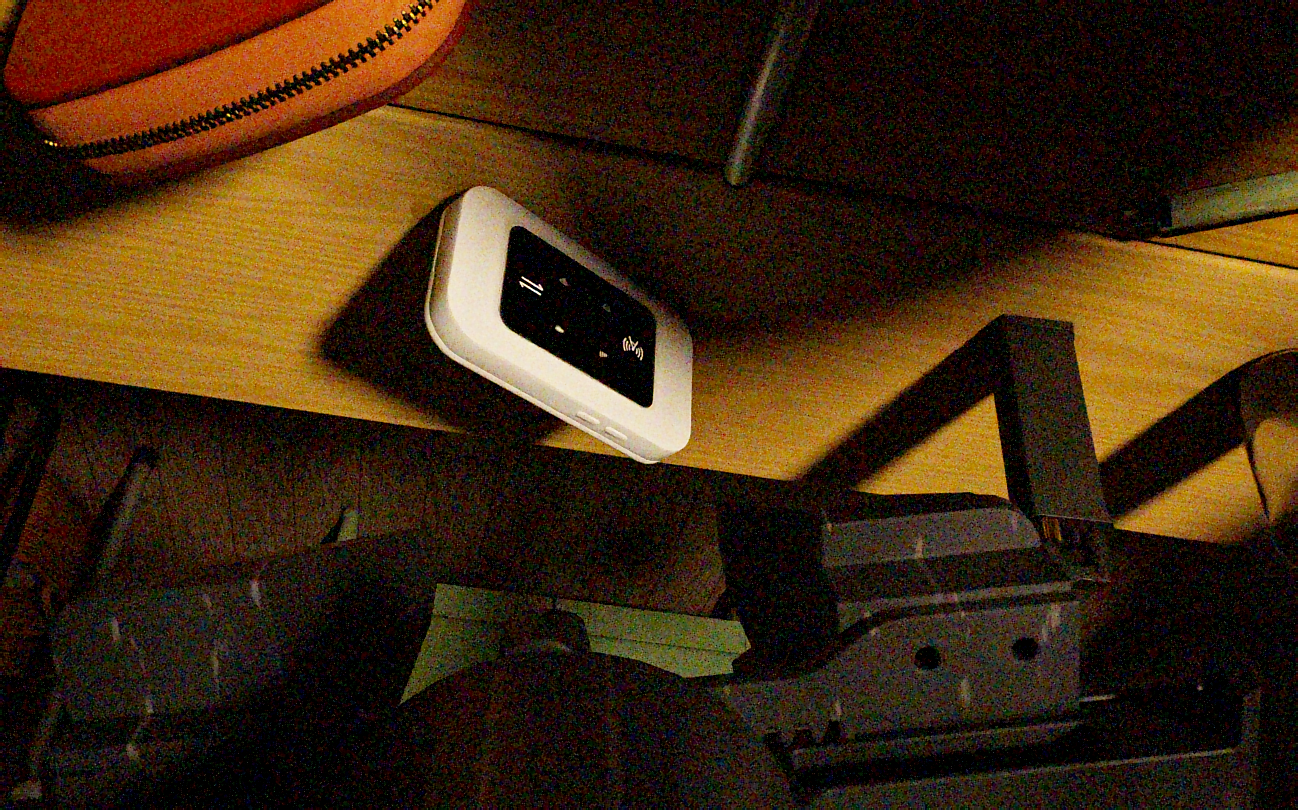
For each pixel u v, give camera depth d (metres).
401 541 0.217
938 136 0.367
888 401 0.476
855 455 0.507
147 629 0.162
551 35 0.343
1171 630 2.301
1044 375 0.418
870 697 0.154
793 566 0.181
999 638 0.152
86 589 0.164
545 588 2.268
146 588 0.162
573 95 0.360
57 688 1.759
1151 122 0.359
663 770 0.122
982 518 0.162
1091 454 0.402
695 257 0.414
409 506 2.046
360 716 0.154
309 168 0.388
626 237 0.407
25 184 0.399
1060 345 0.427
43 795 3.417
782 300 0.430
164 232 0.415
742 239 0.406
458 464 1.933
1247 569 2.101
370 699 0.198
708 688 0.153
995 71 0.347
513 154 0.379
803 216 0.396
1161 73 0.345
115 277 0.435
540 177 0.387
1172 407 0.471
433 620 1.940
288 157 0.384
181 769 0.159
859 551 0.163
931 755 0.159
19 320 0.457
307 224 0.409
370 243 0.415
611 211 0.398
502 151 0.379
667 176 0.384
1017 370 0.418
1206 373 0.454
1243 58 0.340
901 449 0.502
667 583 2.232
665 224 0.402
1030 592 0.154
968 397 0.472
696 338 0.449
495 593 1.979
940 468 0.513
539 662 0.138
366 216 0.404
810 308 0.433
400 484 1.990
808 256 0.411
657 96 0.359
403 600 0.216
